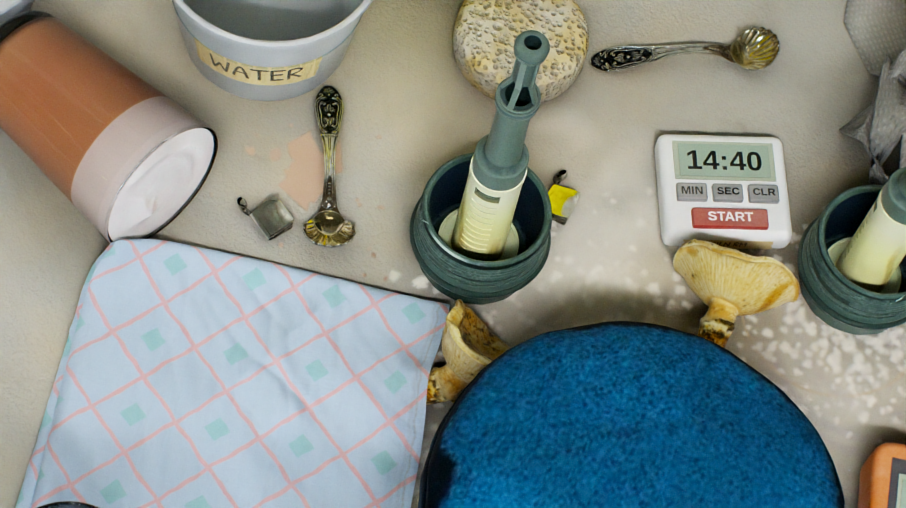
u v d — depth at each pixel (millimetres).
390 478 1081
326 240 1133
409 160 1165
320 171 1155
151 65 1172
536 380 1004
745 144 1173
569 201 1154
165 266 1111
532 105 999
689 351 1021
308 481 1074
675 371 1009
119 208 1078
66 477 1059
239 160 1153
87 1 1185
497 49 1168
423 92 1184
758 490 982
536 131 1181
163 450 1073
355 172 1158
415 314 1115
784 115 1203
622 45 1211
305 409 1091
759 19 1229
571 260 1148
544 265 1146
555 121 1185
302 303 1115
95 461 1067
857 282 1133
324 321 1113
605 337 1023
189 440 1077
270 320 1110
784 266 1102
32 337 1097
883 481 1072
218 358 1098
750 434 997
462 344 1062
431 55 1195
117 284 1103
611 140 1184
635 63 1200
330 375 1100
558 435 986
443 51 1196
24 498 1053
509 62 1165
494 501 975
